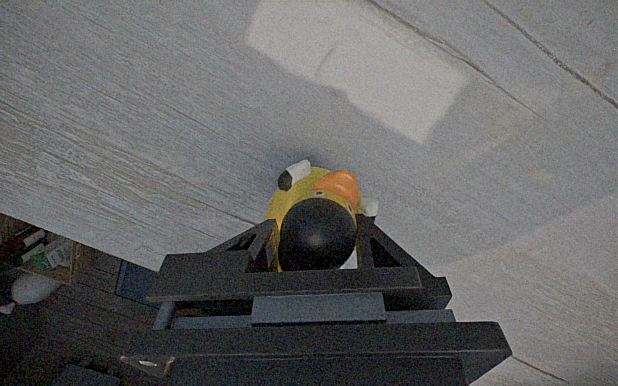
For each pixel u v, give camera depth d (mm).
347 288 82
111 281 1445
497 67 219
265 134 249
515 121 237
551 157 250
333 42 215
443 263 309
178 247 311
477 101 231
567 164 253
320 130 246
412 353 69
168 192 280
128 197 284
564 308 334
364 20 208
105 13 211
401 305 89
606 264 302
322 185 133
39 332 1654
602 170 254
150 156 263
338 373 70
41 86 237
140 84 234
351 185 130
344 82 228
